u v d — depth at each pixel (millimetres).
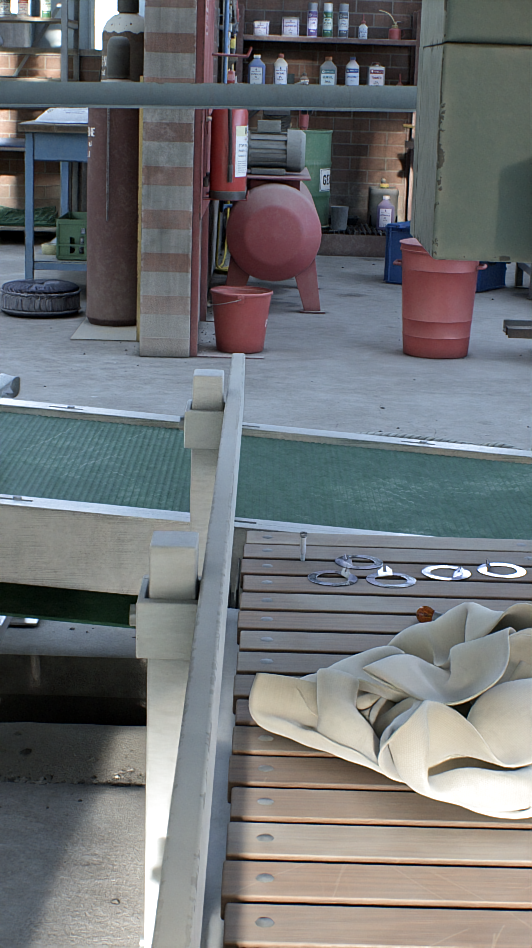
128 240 7189
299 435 3307
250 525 2605
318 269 9664
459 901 1374
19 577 2612
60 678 3252
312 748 1677
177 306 6521
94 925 2213
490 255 1042
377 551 2377
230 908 1350
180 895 846
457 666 1717
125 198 7138
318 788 1595
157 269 6485
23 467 2871
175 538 1391
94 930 2200
